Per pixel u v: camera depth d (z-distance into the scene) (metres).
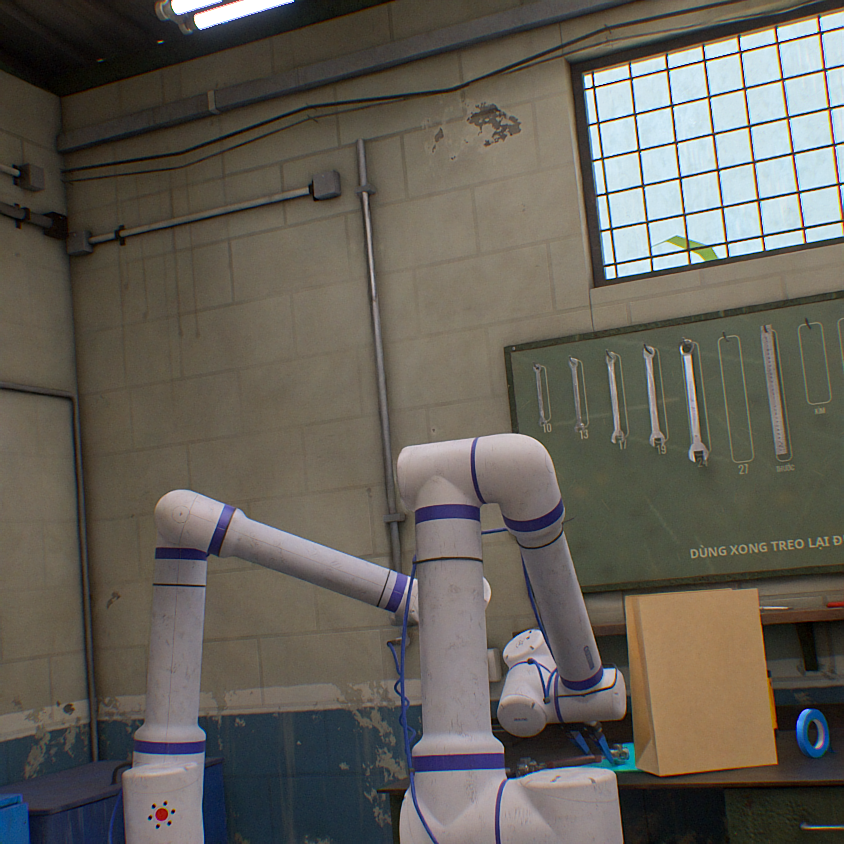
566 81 3.463
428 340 3.561
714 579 3.172
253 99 3.822
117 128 4.013
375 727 3.534
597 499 3.313
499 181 3.512
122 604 3.911
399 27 3.677
